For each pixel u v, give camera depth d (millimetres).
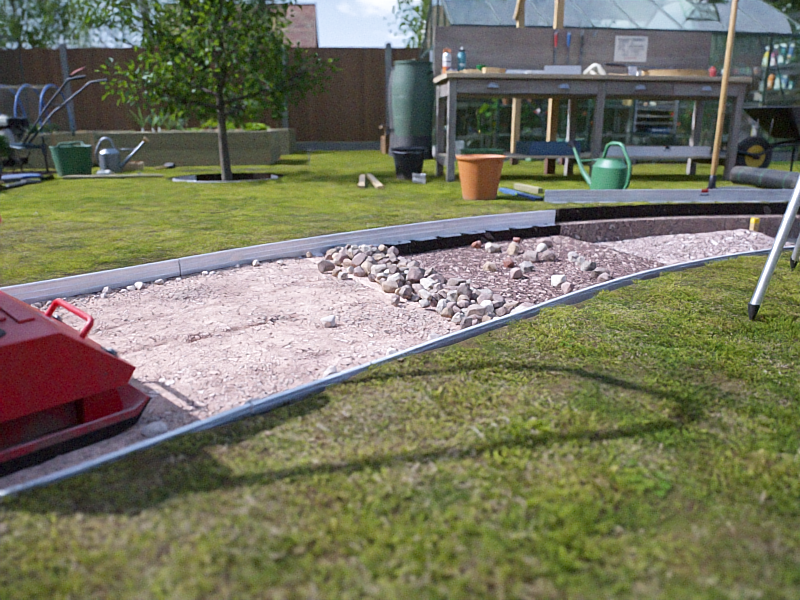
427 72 7688
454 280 1958
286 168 6517
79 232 2675
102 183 4902
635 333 1360
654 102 10554
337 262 2317
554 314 1506
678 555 658
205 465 838
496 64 5348
